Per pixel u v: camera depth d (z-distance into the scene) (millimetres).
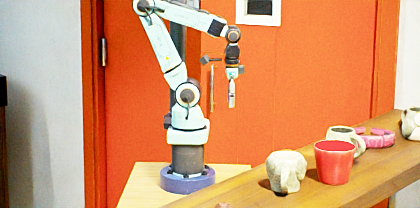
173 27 2843
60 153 4359
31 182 4525
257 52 3425
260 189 2417
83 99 4178
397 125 3030
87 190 4271
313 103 3410
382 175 2537
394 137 2801
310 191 2406
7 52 4458
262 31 3402
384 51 3222
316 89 3396
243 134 3512
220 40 3453
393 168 2597
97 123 4169
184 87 2767
